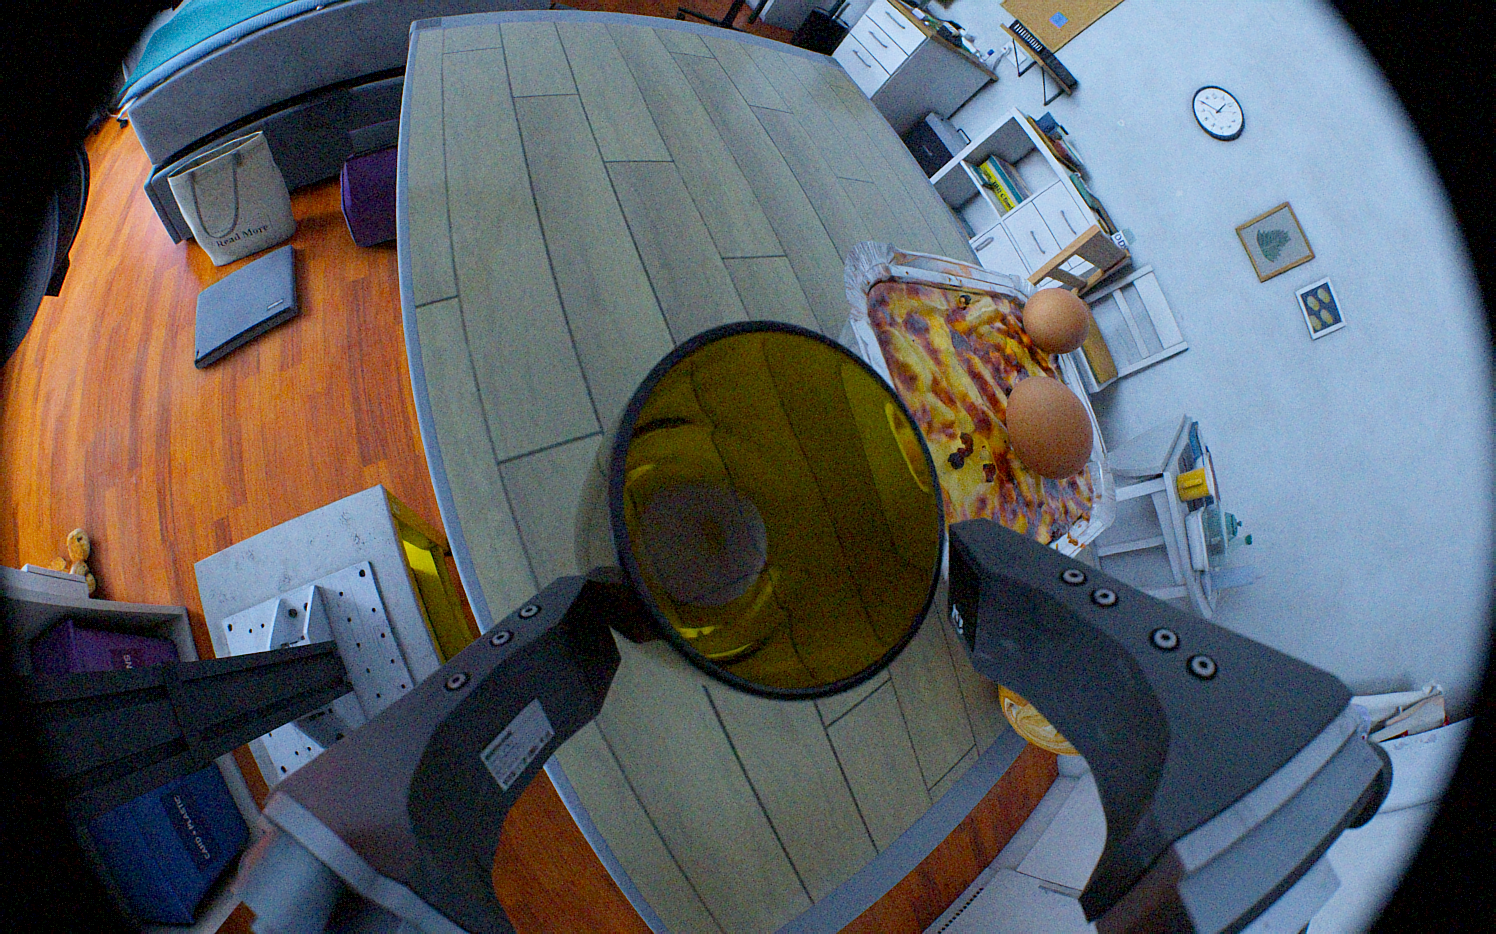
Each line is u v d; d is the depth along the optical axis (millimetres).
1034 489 216
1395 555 527
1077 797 1330
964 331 215
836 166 267
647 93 210
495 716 71
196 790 306
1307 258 696
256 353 668
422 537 624
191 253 532
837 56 1614
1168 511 997
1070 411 172
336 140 675
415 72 145
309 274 757
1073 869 1004
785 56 294
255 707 177
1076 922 783
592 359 164
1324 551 903
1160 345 1463
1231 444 1279
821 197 248
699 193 206
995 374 220
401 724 58
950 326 213
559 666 85
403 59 599
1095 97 1187
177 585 477
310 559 375
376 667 382
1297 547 1036
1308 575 985
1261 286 949
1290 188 636
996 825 1348
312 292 760
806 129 266
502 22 178
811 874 153
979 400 202
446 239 145
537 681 81
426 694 66
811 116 275
